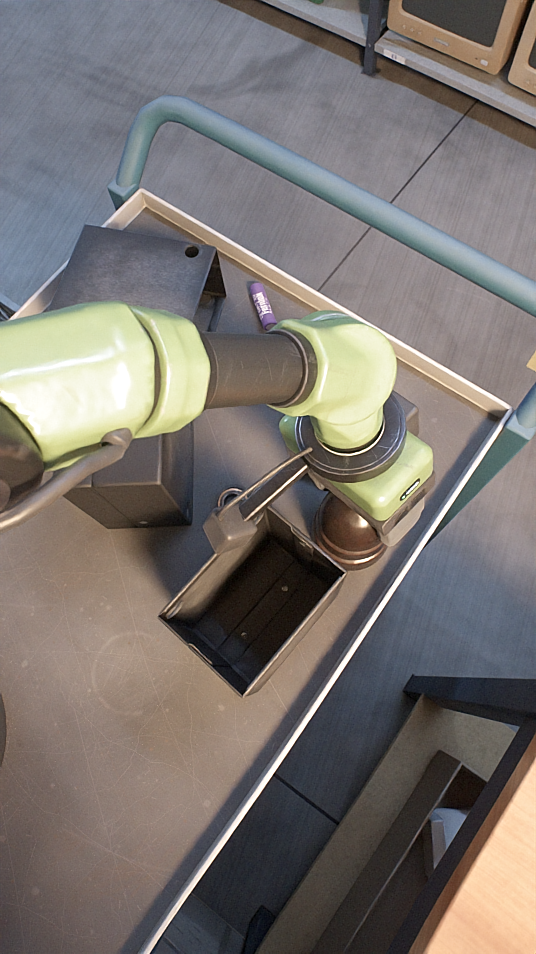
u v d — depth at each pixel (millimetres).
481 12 1557
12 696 498
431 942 428
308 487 553
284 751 462
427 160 1786
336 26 1823
